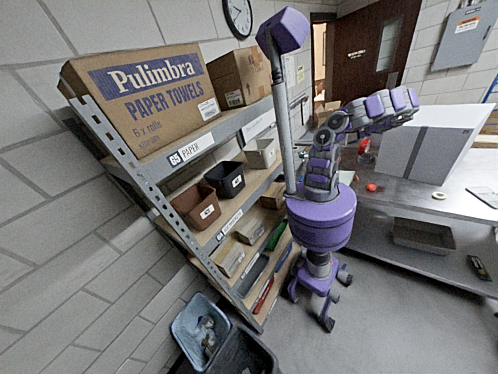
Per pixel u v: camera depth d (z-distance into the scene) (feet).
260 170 3.335
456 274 3.711
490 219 2.528
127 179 1.654
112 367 3.057
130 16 2.277
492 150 3.573
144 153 1.606
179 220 1.787
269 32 1.677
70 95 1.560
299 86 6.478
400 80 7.633
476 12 5.677
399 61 7.312
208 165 3.831
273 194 3.959
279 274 5.260
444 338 3.548
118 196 2.595
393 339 3.740
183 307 4.115
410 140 3.229
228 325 3.426
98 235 2.501
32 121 1.831
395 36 7.210
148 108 1.563
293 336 4.259
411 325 3.832
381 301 4.316
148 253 3.151
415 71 7.469
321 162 2.341
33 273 2.067
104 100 1.310
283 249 4.531
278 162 3.388
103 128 1.164
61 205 2.135
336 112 2.114
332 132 2.172
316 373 3.664
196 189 2.654
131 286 3.034
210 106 2.108
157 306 3.537
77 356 2.601
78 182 2.211
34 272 2.072
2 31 1.594
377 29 7.159
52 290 2.230
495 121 6.866
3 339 1.986
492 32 5.892
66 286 2.333
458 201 2.885
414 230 4.714
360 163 4.513
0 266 1.862
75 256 2.343
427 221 4.475
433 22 6.463
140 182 1.416
